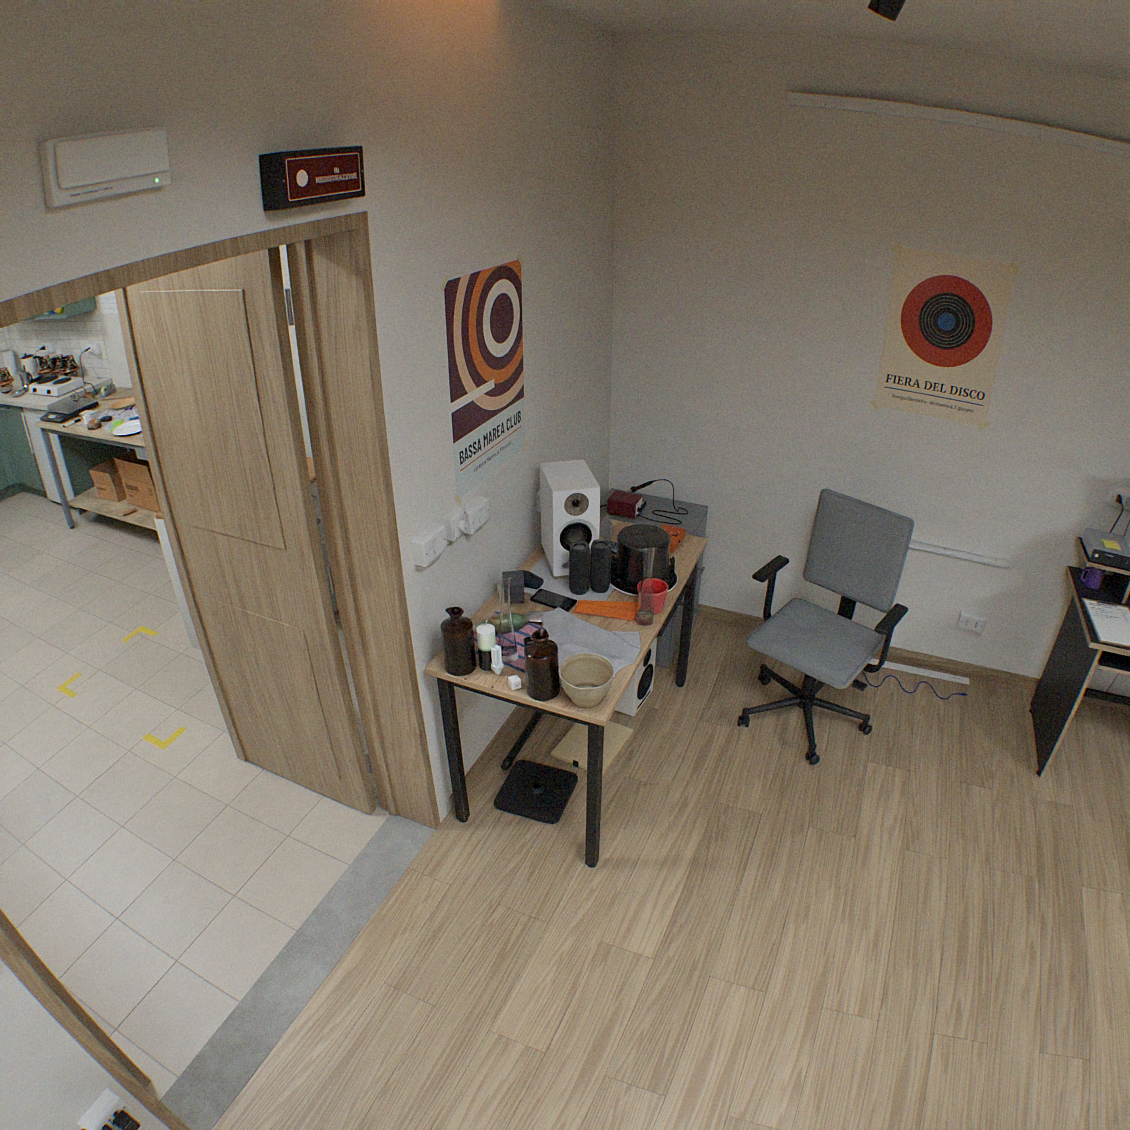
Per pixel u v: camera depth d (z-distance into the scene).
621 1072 1.936
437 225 1.986
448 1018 2.086
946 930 2.288
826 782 2.945
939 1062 1.867
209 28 1.114
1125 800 2.703
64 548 4.638
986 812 2.740
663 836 2.735
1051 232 2.469
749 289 3.106
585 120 2.692
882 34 2.259
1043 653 3.289
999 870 2.484
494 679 2.355
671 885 2.539
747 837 2.718
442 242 2.030
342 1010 2.086
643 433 3.639
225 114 1.225
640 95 2.866
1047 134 2.254
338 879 2.533
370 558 2.193
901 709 3.314
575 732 3.206
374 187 1.699
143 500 4.657
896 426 3.122
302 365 1.956
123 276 1.133
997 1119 1.668
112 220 1.077
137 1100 1.409
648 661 3.280
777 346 3.177
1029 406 2.828
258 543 2.293
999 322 2.728
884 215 2.727
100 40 0.925
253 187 1.352
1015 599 3.236
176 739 3.116
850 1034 1.994
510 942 2.339
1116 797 2.725
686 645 3.364
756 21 2.328
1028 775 2.894
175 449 2.253
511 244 2.397
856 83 2.512
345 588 2.284
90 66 0.929
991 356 2.806
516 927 2.391
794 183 2.811
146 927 2.271
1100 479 2.819
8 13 0.757
